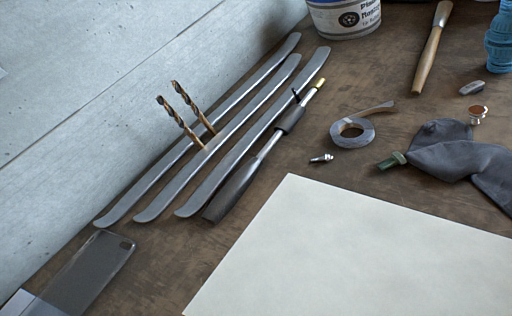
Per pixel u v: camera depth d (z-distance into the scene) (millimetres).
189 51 557
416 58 571
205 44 578
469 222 360
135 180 532
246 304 357
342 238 382
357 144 462
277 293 357
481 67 518
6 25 366
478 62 527
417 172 418
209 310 363
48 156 432
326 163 463
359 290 340
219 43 602
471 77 508
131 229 466
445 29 607
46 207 446
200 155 520
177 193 483
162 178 521
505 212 356
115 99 481
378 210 395
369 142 468
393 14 685
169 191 486
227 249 409
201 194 469
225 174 482
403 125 476
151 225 462
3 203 407
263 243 402
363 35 656
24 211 427
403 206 391
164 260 419
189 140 550
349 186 428
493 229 349
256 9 651
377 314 321
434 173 399
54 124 428
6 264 427
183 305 374
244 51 655
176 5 517
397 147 452
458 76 516
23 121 401
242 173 457
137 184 511
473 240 346
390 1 714
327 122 517
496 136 426
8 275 432
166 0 502
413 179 412
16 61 381
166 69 532
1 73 368
